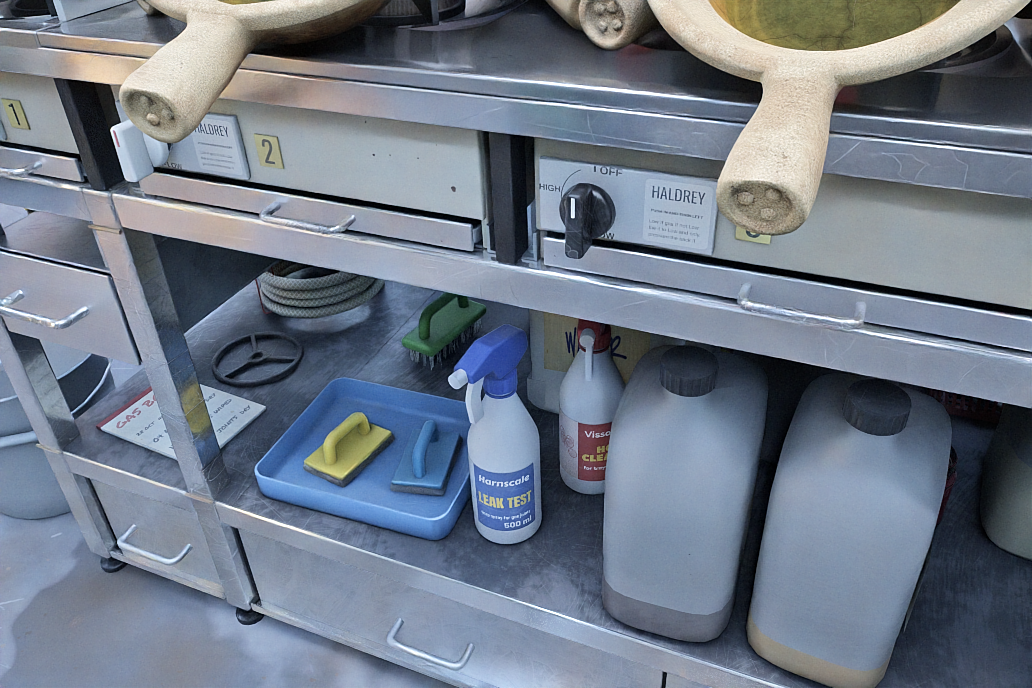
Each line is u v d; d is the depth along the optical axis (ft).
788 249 1.729
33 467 3.875
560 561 2.816
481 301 4.191
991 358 1.647
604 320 1.963
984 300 1.627
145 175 2.190
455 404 3.369
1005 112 1.442
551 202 1.871
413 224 2.054
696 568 2.322
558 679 2.939
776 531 2.194
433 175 1.977
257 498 3.105
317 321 4.087
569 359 3.242
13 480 3.896
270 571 3.327
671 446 2.169
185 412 2.880
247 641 3.462
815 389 2.369
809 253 1.716
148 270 2.603
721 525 2.219
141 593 3.683
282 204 2.189
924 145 1.446
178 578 3.560
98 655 3.430
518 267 1.986
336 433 3.134
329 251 2.191
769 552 2.253
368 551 2.886
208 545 3.288
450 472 3.137
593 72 1.699
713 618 2.451
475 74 1.714
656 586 2.416
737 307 1.813
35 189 2.530
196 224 2.335
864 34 1.613
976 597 2.644
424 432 3.117
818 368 2.844
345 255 2.176
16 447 3.783
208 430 3.007
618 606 2.538
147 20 2.179
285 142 2.100
